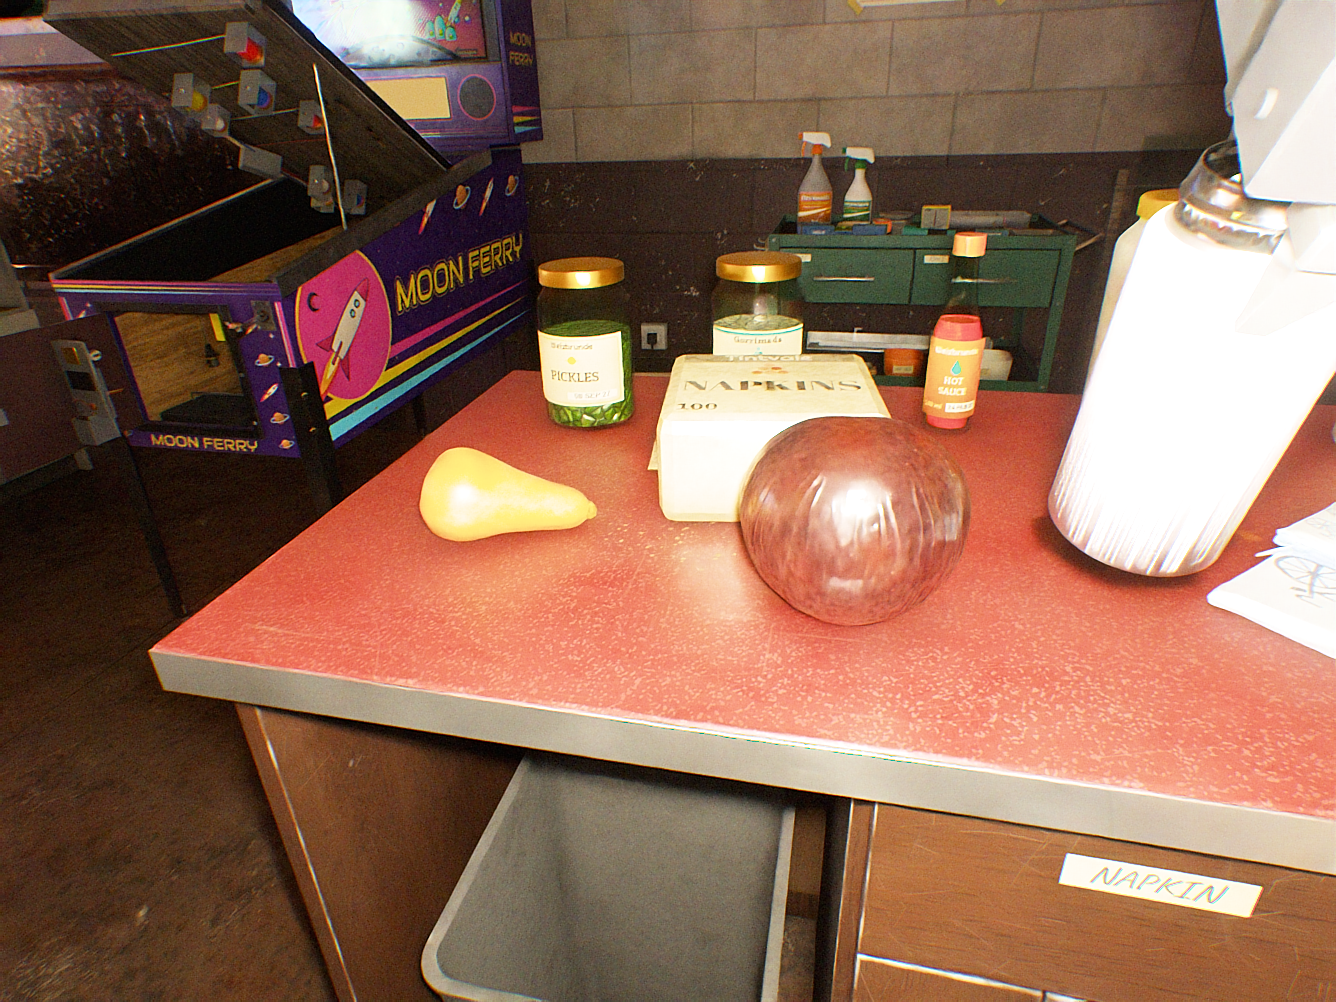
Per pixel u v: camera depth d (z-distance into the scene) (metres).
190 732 1.689
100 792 1.545
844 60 2.338
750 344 0.706
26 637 2.029
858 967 0.467
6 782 1.579
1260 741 0.363
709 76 2.440
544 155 2.662
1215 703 0.386
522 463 0.679
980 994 0.452
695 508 0.559
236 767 1.593
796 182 2.518
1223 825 0.338
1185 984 0.412
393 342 1.938
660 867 0.975
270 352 1.603
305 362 1.625
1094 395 0.282
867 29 2.291
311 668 0.433
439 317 2.149
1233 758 0.354
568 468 0.666
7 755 1.647
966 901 0.422
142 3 1.527
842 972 0.502
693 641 0.444
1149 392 0.256
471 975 0.763
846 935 0.486
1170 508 0.274
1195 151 2.241
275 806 0.566
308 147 2.059
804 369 0.620
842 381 0.590
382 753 0.678
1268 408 0.242
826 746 0.371
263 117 1.909
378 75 2.349
